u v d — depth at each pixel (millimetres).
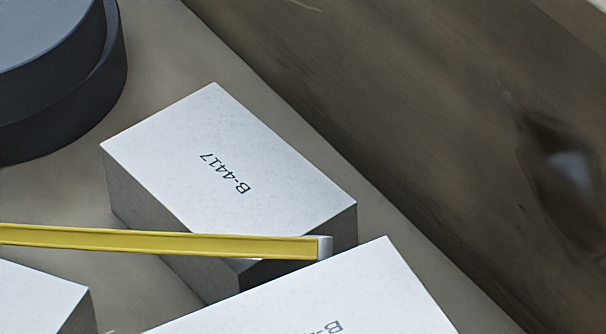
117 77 852
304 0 781
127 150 770
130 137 776
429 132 732
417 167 757
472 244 743
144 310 757
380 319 636
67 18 804
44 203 808
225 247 704
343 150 816
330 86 797
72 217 801
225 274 724
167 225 752
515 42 641
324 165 817
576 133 633
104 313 757
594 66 603
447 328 632
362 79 765
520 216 696
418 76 719
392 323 635
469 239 744
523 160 674
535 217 686
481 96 681
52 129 823
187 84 864
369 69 755
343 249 752
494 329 740
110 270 775
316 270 655
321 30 780
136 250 715
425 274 764
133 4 912
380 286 648
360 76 766
